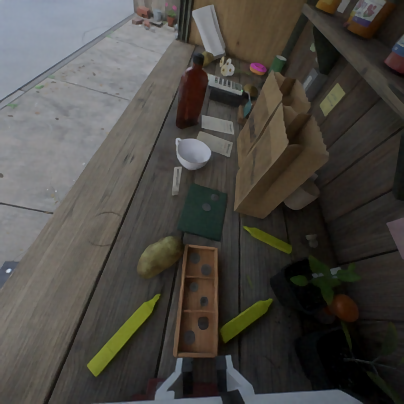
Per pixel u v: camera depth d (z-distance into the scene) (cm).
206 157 52.8
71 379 25.9
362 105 51.5
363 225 43.8
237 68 105.0
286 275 34.9
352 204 47.8
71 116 170.4
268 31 101.6
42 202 121.6
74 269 33.1
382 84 27.1
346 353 30.0
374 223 41.4
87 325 29.4
